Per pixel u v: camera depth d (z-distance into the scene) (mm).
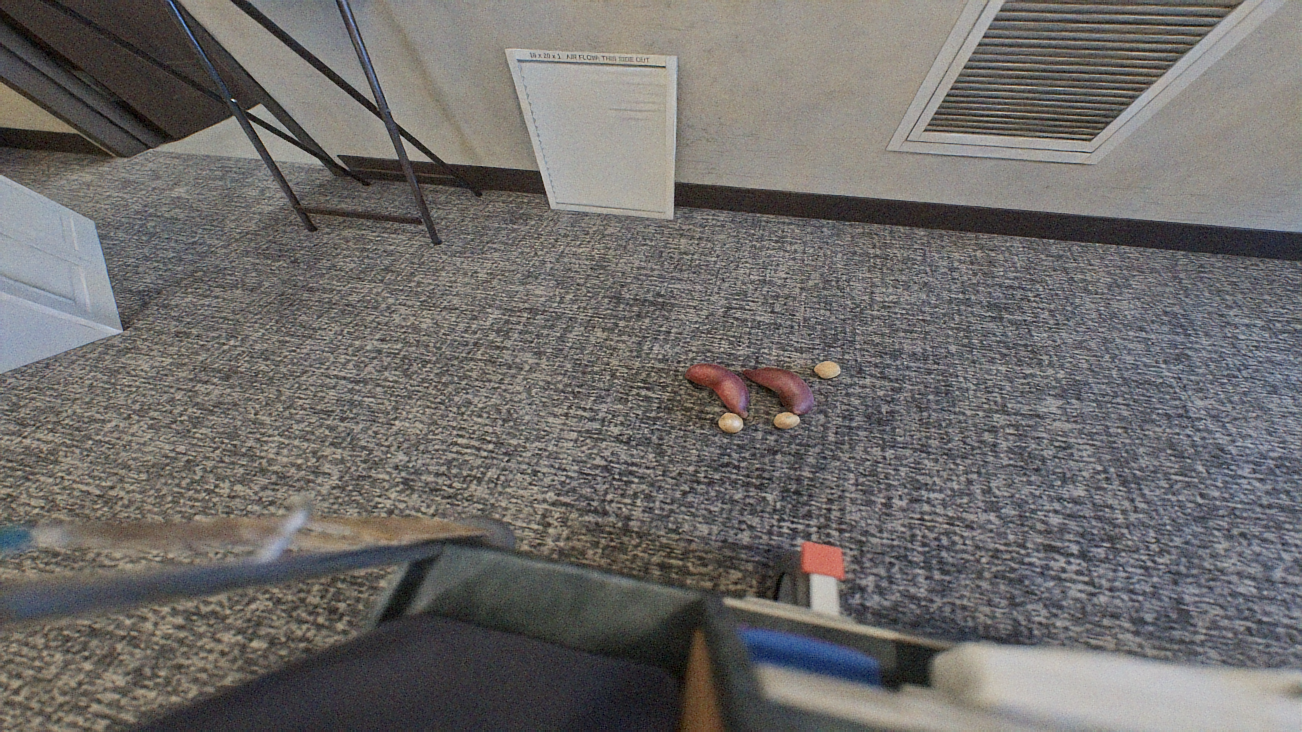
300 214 1184
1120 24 716
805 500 709
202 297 1054
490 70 975
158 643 594
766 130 999
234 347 946
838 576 475
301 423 818
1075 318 965
